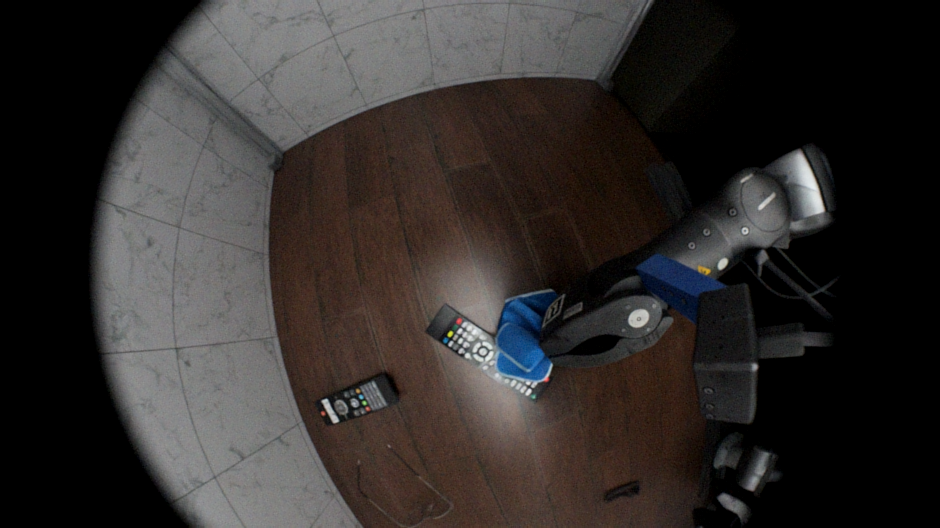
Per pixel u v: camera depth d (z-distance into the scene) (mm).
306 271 301
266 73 175
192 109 108
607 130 355
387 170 332
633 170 336
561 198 320
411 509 224
